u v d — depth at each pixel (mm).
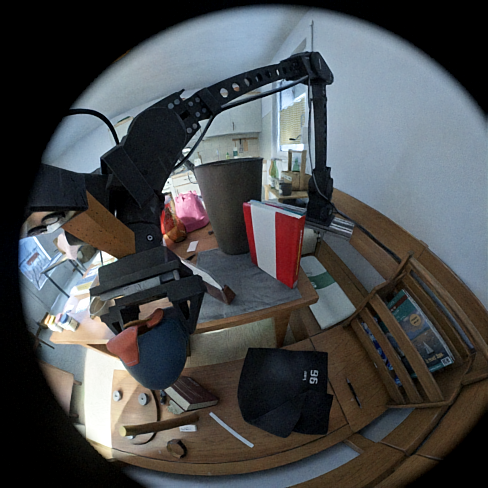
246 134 2090
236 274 427
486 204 133
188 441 229
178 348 93
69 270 1255
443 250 317
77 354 510
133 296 86
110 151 51
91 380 428
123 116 944
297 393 379
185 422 231
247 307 347
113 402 223
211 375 430
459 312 168
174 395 223
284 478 161
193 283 109
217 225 402
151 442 179
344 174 722
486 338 127
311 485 95
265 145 1954
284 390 393
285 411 313
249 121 1730
